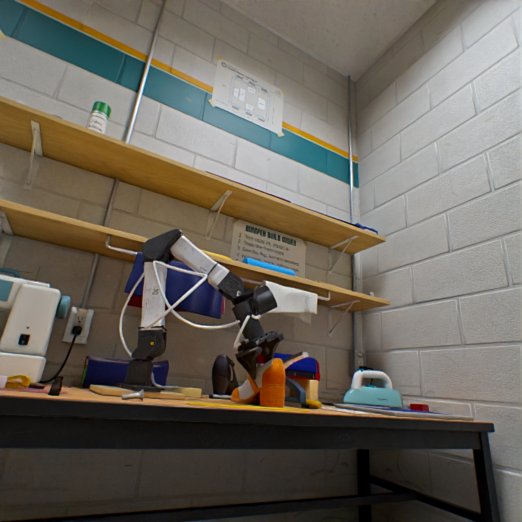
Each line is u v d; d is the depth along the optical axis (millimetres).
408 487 1370
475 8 1646
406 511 1354
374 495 1165
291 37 2158
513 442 1098
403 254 1673
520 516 1038
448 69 1702
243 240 1588
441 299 1440
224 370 1094
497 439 1139
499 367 1185
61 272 1187
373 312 1757
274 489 1330
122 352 1208
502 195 1318
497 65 1469
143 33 1649
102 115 1253
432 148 1672
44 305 899
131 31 1619
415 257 1606
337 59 2274
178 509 881
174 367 1280
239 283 932
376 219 1898
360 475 1476
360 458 1497
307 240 1767
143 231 1371
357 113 2306
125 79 1530
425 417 1006
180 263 1146
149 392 782
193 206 1514
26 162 1234
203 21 1868
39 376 886
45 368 1087
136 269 1065
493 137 1407
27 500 978
